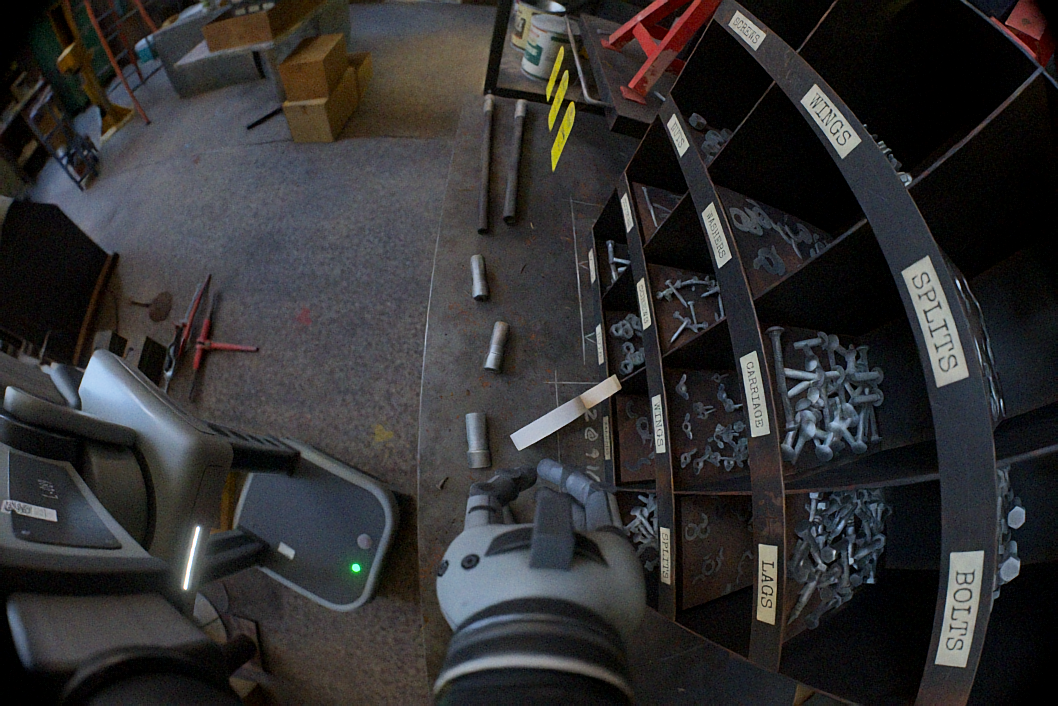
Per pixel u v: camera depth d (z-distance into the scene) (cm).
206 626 73.3
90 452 13.4
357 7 248.4
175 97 158.0
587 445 48.3
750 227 27.2
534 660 6.4
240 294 129.5
